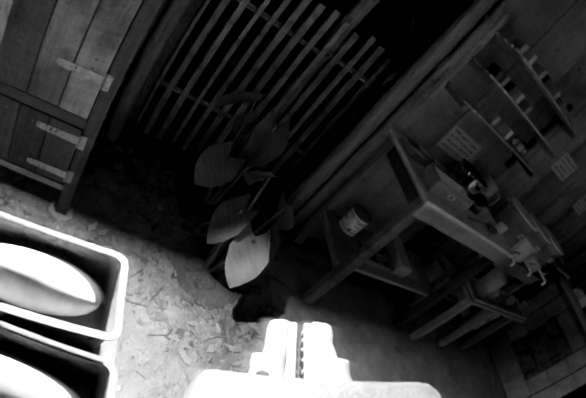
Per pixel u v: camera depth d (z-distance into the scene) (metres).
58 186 1.391
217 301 1.740
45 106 1.148
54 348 0.386
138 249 1.655
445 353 2.650
